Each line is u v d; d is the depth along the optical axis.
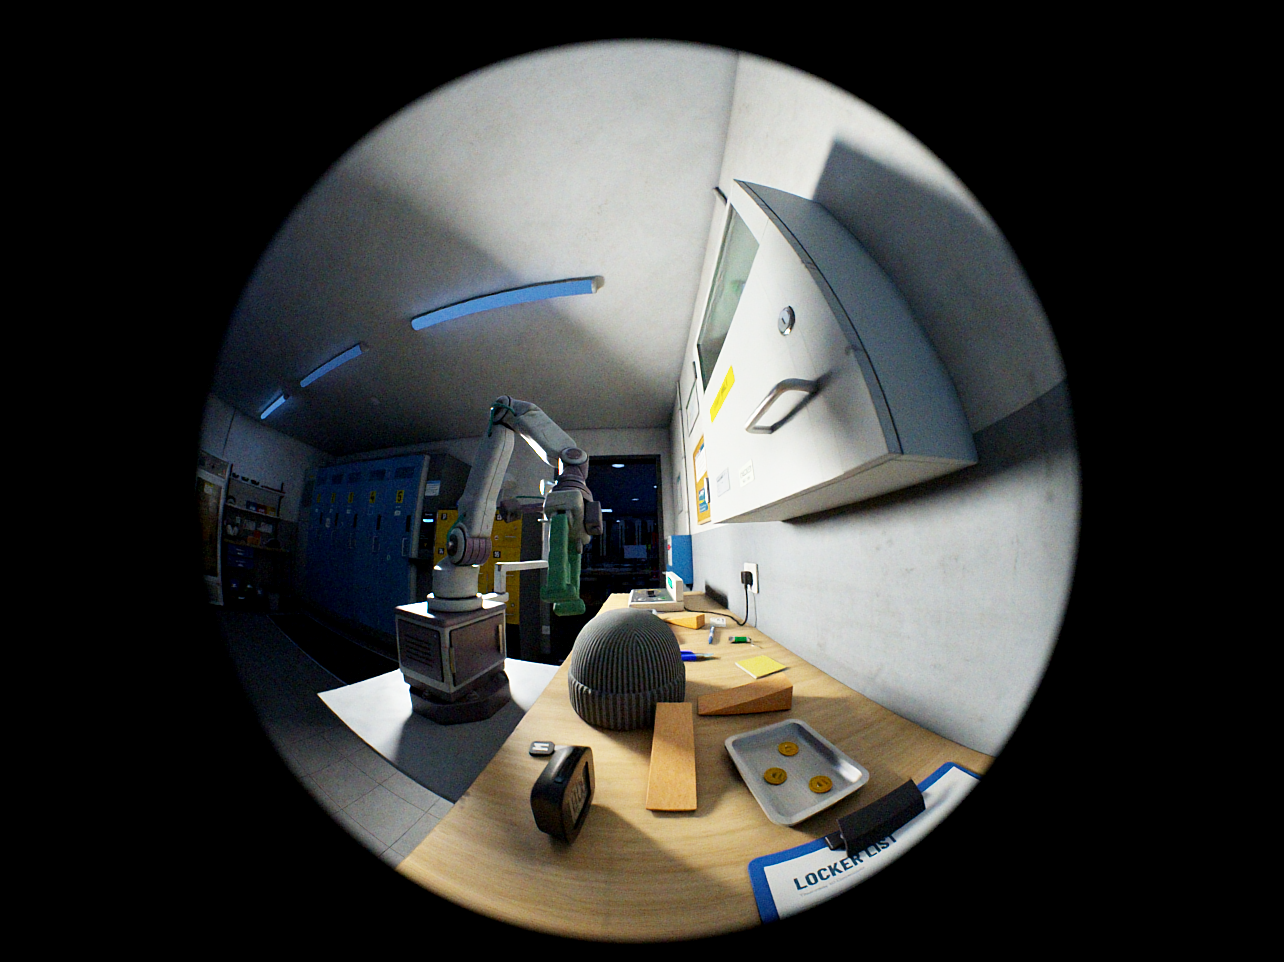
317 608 1.627
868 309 0.154
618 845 0.094
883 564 0.256
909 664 0.180
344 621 1.632
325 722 0.456
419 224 0.557
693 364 0.642
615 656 0.299
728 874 0.055
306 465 2.078
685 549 1.587
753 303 0.280
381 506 1.940
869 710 0.201
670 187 0.624
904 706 0.162
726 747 0.200
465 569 0.446
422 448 2.682
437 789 0.151
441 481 2.099
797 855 0.053
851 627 0.300
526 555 2.059
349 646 1.412
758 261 0.242
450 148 0.292
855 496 0.264
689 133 0.395
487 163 0.420
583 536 0.330
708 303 0.490
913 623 0.191
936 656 0.145
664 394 2.104
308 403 1.350
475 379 1.726
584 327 1.371
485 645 0.439
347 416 1.791
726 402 0.426
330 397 1.421
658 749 0.204
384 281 0.744
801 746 0.183
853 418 0.149
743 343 0.330
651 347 1.561
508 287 1.034
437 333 1.215
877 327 0.148
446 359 1.454
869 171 0.105
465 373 1.638
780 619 0.520
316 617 1.615
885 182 0.096
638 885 0.053
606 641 0.316
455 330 1.231
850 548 0.324
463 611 0.417
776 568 0.557
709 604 0.988
